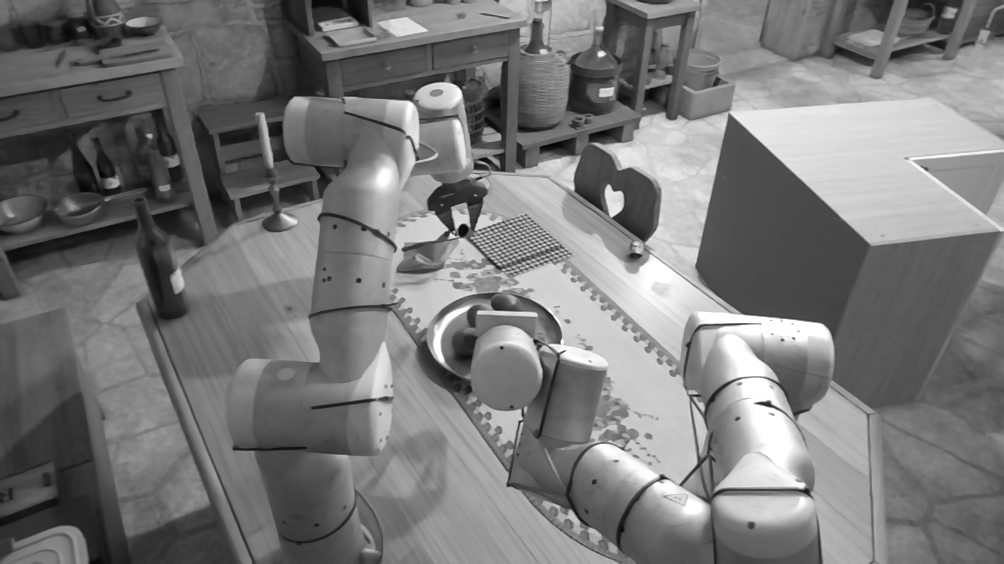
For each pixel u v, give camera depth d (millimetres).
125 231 3320
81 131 3131
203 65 3243
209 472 1356
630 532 855
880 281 2180
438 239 1889
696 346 1054
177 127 2902
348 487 1090
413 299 1772
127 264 3125
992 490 2296
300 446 961
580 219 2079
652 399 1530
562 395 1026
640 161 3972
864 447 1442
